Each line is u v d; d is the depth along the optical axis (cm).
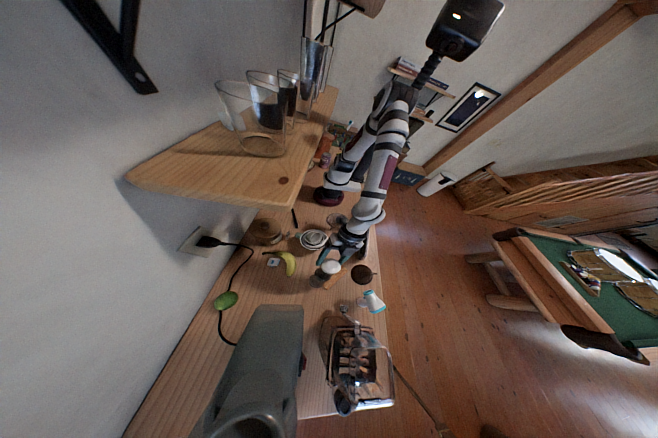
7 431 13.3
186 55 18.8
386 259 164.4
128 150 15.9
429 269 172.4
